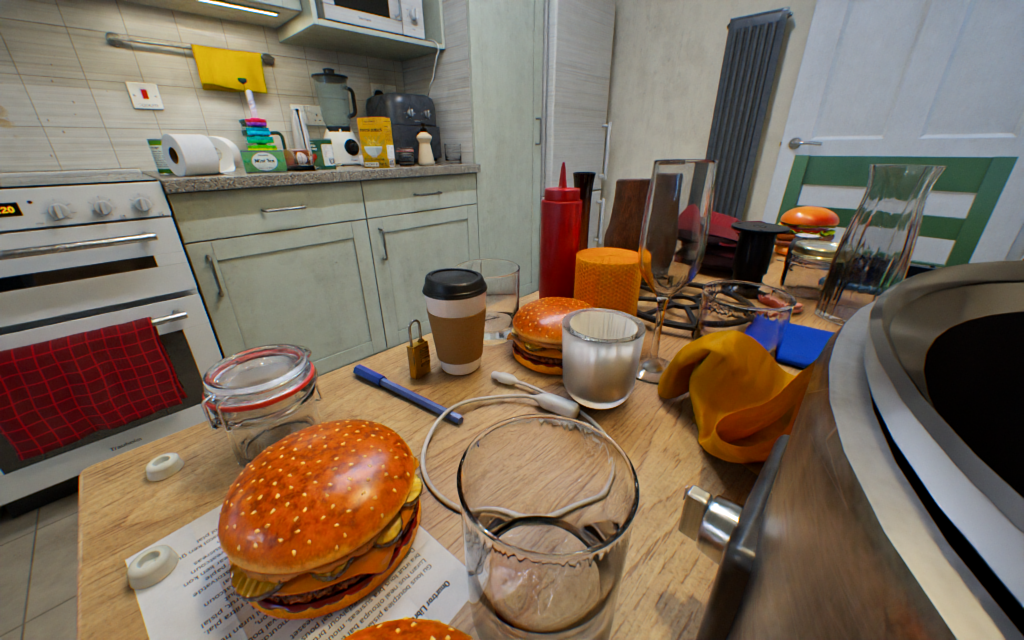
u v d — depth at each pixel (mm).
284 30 1591
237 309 1333
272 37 1639
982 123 1450
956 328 151
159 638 194
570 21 1988
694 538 195
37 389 969
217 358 1297
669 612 203
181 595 212
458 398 377
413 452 311
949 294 161
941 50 1466
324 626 198
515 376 413
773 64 1860
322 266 1500
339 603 201
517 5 1819
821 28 1672
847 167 1024
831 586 76
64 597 910
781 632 95
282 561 183
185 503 268
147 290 1123
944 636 54
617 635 194
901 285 143
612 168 2663
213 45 1515
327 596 200
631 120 2476
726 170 2129
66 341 989
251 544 187
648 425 339
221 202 1216
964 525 64
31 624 858
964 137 1488
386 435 250
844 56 1652
